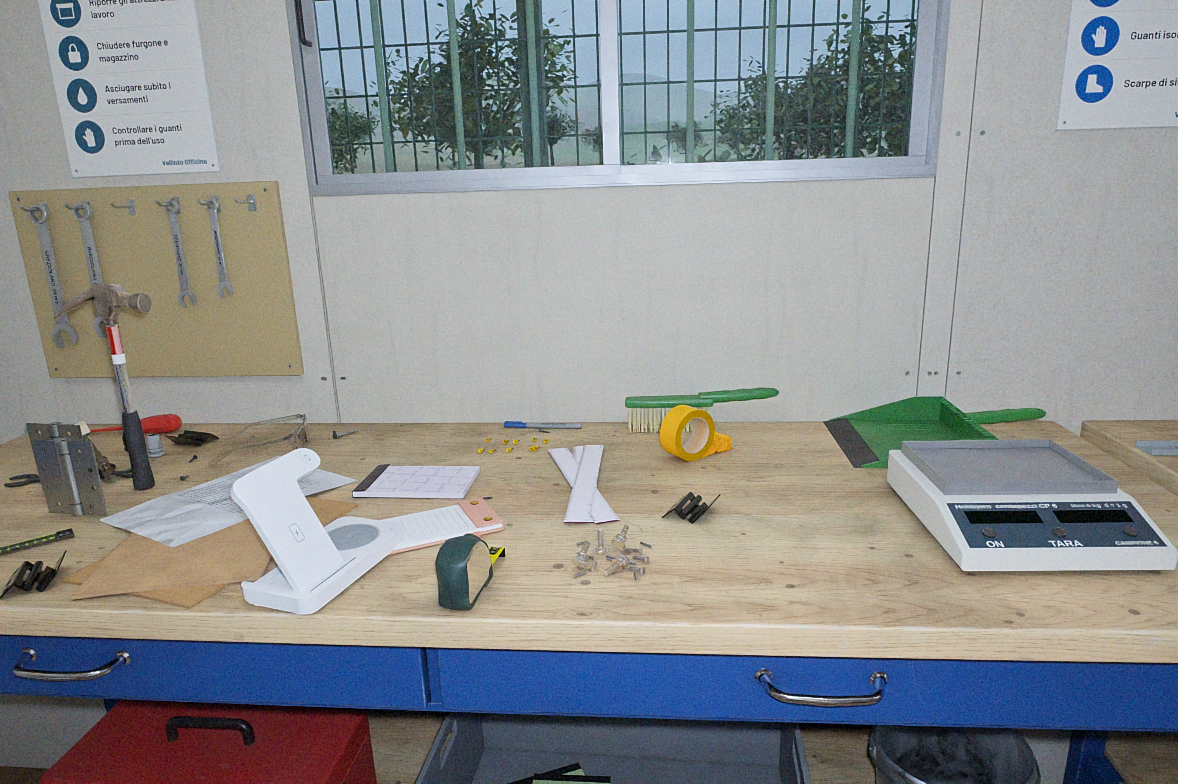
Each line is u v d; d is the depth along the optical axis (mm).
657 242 1373
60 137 1413
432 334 1456
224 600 860
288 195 1407
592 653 871
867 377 1407
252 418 1537
